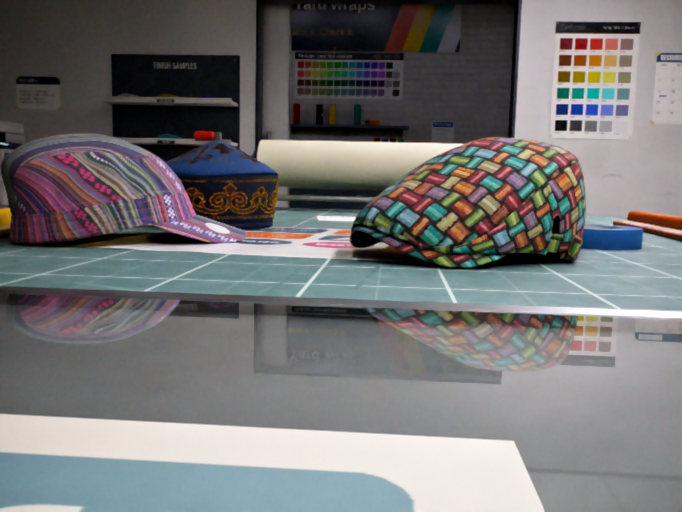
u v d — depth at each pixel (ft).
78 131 13.817
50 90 13.751
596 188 13.136
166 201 2.292
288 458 0.539
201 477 0.502
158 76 13.503
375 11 28.603
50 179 2.141
